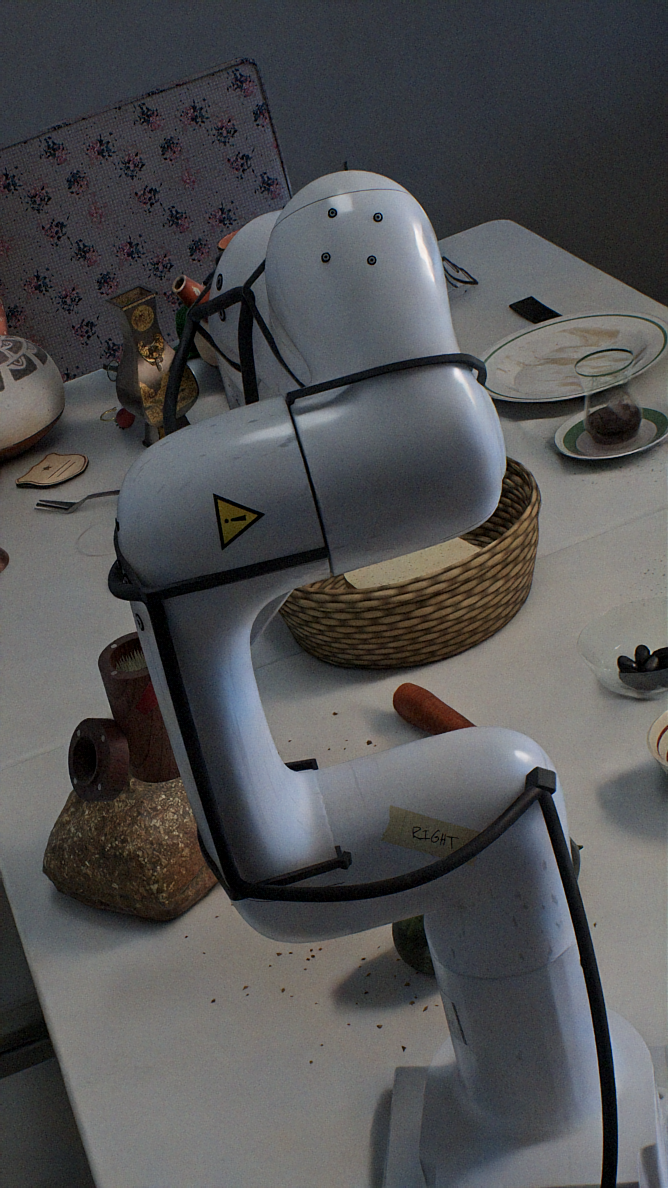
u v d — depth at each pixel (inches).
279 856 35.44
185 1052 49.73
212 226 107.90
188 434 32.31
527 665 60.59
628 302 82.74
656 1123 38.13
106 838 54.52
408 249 31.95
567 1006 37.69
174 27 117.02
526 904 36.32
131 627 70.79
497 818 34.89
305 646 64.63
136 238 107.43
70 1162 64.80
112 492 80.47
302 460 31.40
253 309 35.75
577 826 52.88
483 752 36.09
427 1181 39.41
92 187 106.28
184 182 106.91
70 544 78.62
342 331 31.78
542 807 35.42
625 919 49.04
